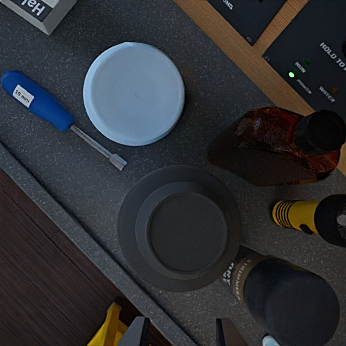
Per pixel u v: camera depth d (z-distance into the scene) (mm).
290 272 243
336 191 458
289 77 385
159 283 250
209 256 224
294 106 428
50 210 406
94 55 446
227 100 457
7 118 427
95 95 363
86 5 452
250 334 428
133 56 364
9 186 1302
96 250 407
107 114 369
